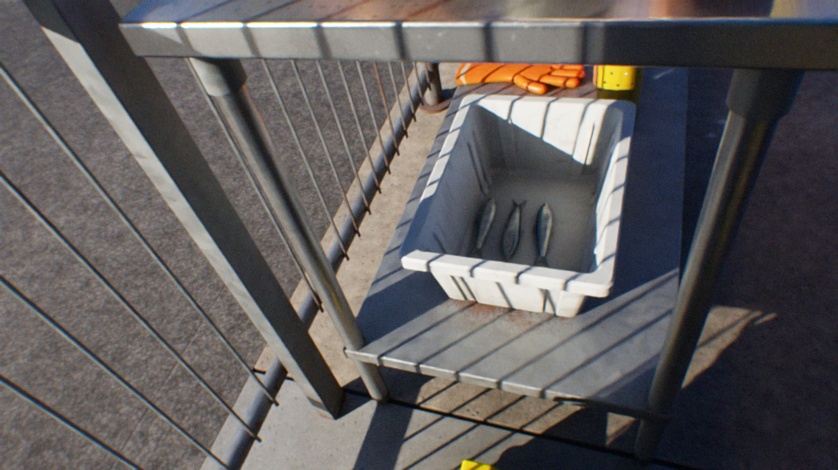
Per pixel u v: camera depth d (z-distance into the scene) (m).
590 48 0.414
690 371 1.134
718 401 1.086
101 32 0.566
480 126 1.192
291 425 1.210
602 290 0.827
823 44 0.364
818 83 1.609
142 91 0.622
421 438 1.141
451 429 1.143
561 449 1.080
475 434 1.127
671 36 0.390
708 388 1.106
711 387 1.106
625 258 1.054
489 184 1.231
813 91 1.591
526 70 1.446
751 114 0.445
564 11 0.413
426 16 0.444
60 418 0.672
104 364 0.721
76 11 0.538
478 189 1.200
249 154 0.681
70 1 0.531
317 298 1.226
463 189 1.125
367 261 1.471
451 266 0.897
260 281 0.876
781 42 0.371
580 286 0.834
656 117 1.288
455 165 1.084
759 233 1.316
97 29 0.561
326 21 0.469
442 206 1.031
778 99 0.429
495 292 0.981
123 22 0.540
